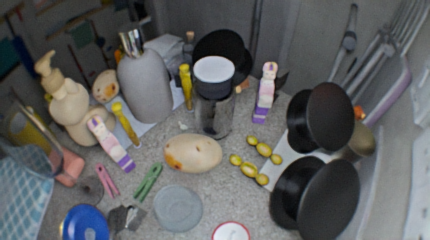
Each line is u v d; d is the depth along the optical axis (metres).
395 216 0.131
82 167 0.289
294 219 0.192
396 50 0.267
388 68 0.291
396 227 0.118
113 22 1.238
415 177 0.104
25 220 0.148
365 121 0.332
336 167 0.168
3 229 0.126
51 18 0.808
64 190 0.268
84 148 0.326
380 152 0.249
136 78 0.272
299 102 0.290
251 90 0.420
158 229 0.245
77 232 0.222
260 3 0.479
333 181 0.166
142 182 0.281
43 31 0.805
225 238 0.197
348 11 0.497
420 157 0.108
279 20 0.774
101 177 0.282
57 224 0.226
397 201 0.143
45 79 0.200
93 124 0.212
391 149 0.221
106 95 0.362
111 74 0.376
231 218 0.258
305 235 0.154
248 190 0.285
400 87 0.232
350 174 0.172
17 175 0.187
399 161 0.182
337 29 0.573
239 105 0.393
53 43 0.914
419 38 0.198
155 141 0.340
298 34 0.701
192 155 0.262
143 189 0.274
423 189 0.085
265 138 0.344
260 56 0.984
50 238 0.206
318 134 0.231
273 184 0.290
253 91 0.418
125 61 0.272
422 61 0.182
